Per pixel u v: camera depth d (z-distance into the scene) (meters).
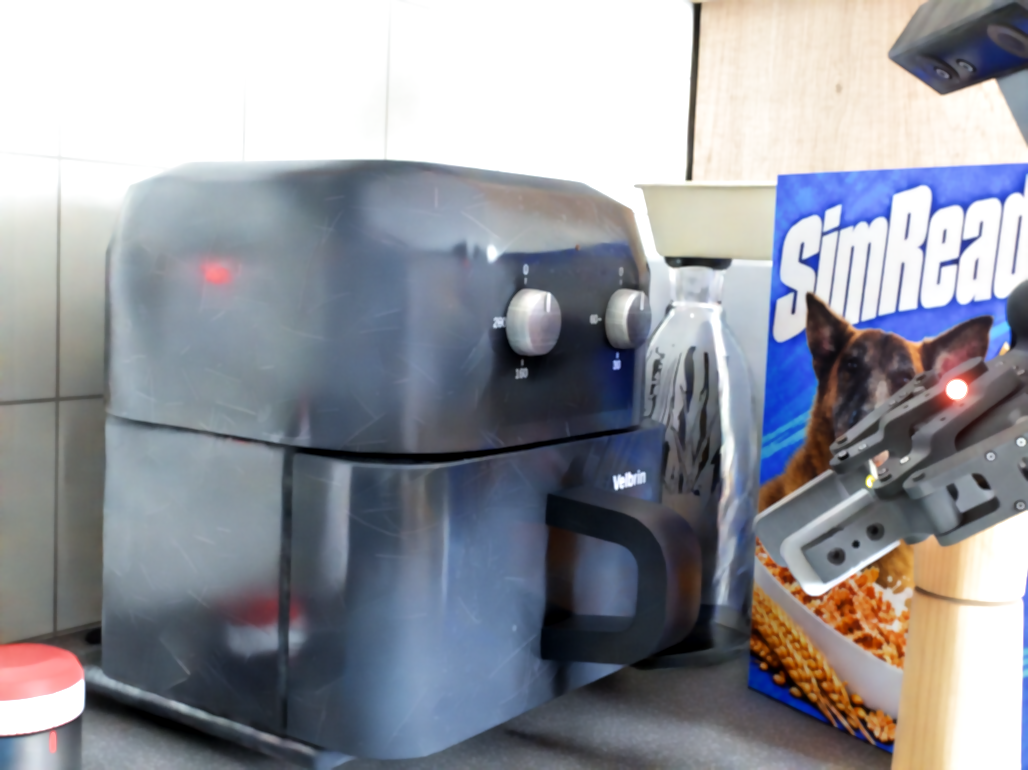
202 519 0.650
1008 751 0.553
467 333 0.604
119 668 0.694
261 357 0.617
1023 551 0.549
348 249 0.592
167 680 0.672
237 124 0.933
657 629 0.628
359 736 0.595
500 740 0.696
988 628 0.546
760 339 0.894
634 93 1.358
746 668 0.838
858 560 0.455
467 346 0.605
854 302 0.718
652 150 1.397
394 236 0.592
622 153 1.349
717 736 0.715
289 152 0.975
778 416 0.772
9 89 0.787
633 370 0.724
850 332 0.721
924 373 0.541
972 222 0.648
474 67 1.143
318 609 0.604
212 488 0.644
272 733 0.631
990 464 0.427
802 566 0.462
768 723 0.739
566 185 0.709
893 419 0.498
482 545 0.620
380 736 0.593
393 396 0.594
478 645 0.624
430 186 0.602
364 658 0.591
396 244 0.591
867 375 0.710
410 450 0.598
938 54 0.492
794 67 1.374
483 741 0.694
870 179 0.707
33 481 0.824
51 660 0.607
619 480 0.721
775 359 0.774
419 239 0.594
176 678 0.667
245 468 0.630
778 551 0.504
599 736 0.708
